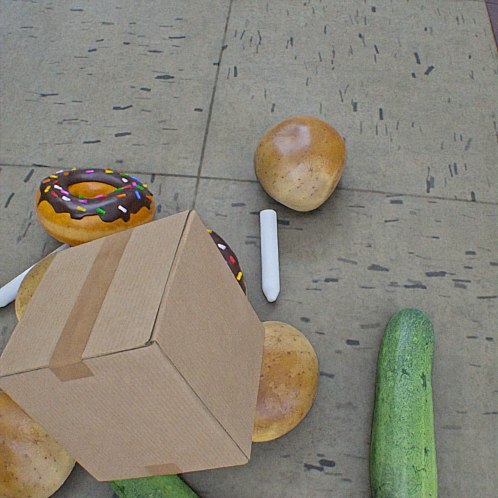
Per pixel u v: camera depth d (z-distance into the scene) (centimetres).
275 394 38.1
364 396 43.4
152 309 27.7
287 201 47.9
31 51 61.2
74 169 49.0
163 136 55.2
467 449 41.4
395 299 47.3
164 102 57.4
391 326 43.1
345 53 61.2
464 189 52.7
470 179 53.3
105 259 33.2
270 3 65.2
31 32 62.9
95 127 55.8
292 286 47.8
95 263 33.4
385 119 56.7
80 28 63.0
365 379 44.1
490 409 42.9
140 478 36.5
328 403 43.2
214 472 40.6
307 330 46.0
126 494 36.4
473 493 39.8
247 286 47.7
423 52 61.6
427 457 37.3
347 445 41.6
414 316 42.9
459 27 64.0
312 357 40.0
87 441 31.6
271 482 40.3
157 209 51.2
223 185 52.5
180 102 57.4
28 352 29.2
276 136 48.5
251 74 59.3
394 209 51.5
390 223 50.8
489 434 41.9
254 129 55.7
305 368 39.1
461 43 62.6
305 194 47.1
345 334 45.8
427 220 51.0
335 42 62.0
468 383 43.9
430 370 41.4
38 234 49.9
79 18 63.9
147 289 29.2
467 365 44.6
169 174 53.1
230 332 33.4
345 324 46.2
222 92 58.1
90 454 32.5
